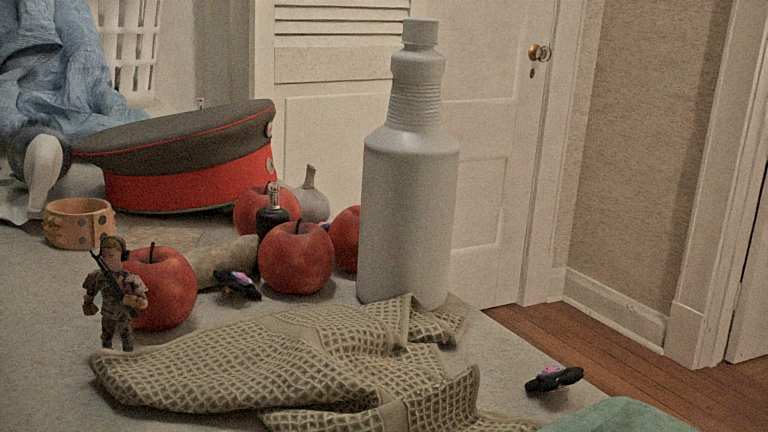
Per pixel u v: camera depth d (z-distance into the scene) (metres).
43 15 1.142
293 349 0.532
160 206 0.863
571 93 2.662
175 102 1.875
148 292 0.589
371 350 0.574
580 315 2.823
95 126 1.074
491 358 0.610
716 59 2.297
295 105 1.813
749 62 2.185
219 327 0.589
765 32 2.143
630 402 0.505
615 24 2.616
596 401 0.558
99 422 0.495
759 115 2.236
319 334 0.553
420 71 0.623
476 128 2.522
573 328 2.714
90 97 1.197
